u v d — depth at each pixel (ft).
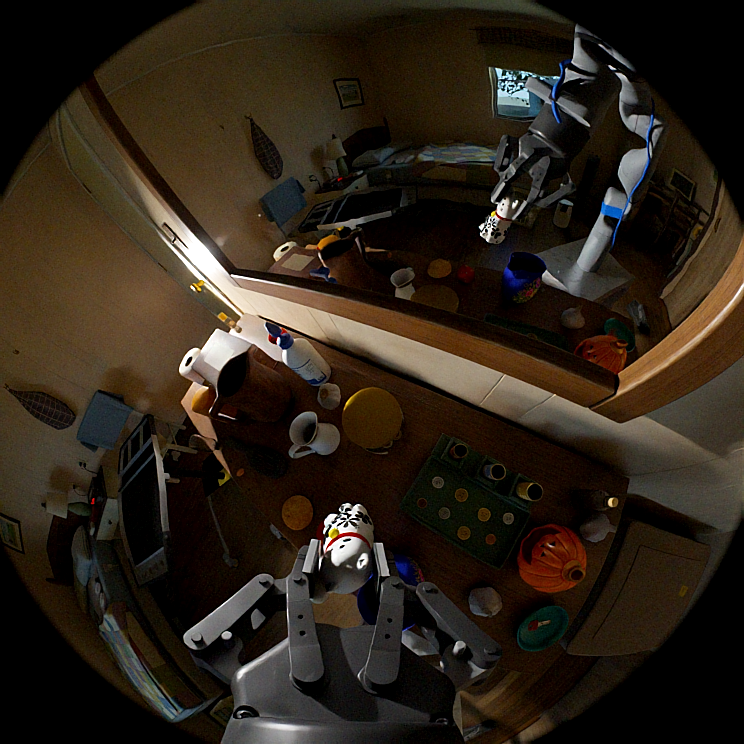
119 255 2.928
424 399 1.470
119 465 2.463
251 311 2.630
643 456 0.628
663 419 0.417
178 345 5.030
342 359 1.819
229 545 3.662
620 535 0.855
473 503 1.077
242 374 1.527
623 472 0.865
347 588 0.340
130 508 2.068
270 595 0.250
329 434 1.393
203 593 3.133
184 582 3.315
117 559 2.762
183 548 3.798
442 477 1.197
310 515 1.245
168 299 4.371
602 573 0.787
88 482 3.119
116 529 3.300
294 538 1.241
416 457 1.308
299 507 1.242
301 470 1.464
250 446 1.619
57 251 1.595
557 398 0.801
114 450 3.885
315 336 2.046
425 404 1.452
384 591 0.277
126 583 2.381
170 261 2.817
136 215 1.621
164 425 5.239
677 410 0.342
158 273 3.904
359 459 1.399
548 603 0.644
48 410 2.053
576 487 0.917
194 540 3.861
